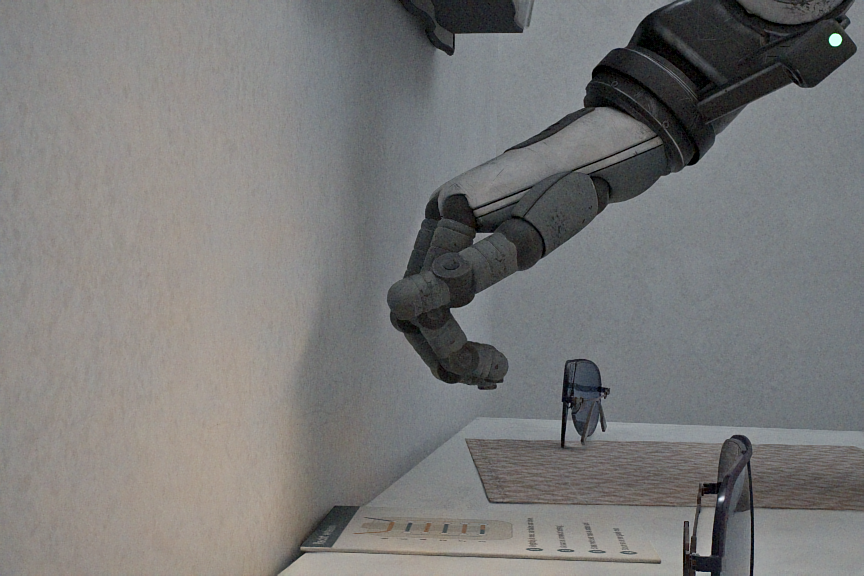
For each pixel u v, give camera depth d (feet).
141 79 1.245
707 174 4.433
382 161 2.466
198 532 1.442
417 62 2.843
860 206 4.355
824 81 4.377
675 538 1.893
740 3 1.908
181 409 1.377
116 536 1.208
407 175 2.747
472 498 2.223
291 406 1.832
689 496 2.282
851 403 4.352
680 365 4.440
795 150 4.389
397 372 2.678
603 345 4.481
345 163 2.145
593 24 4.498
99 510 1.167
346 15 2.129
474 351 1.835
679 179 4.447
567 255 4.503
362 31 2.257
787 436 3.375
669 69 1.899
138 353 1.252
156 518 1.311
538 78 4.525
